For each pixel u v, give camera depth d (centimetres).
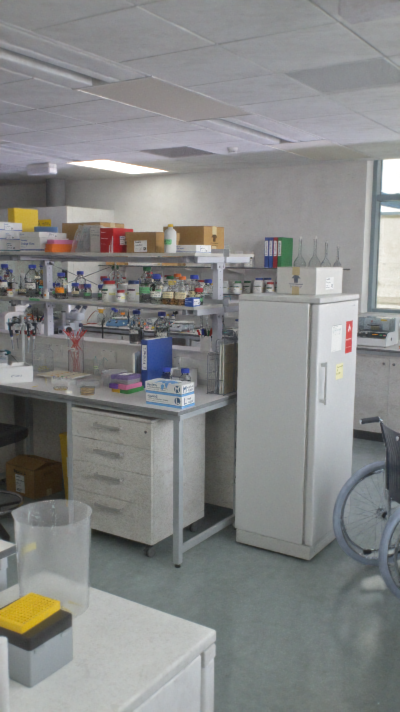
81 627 169.1
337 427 414.9
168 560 402.2
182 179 830.3
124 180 877.3
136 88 413.9
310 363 385.0
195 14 286.4
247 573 386.6
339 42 321.9
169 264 818.0
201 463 438.8
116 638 164.4
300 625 332.3
